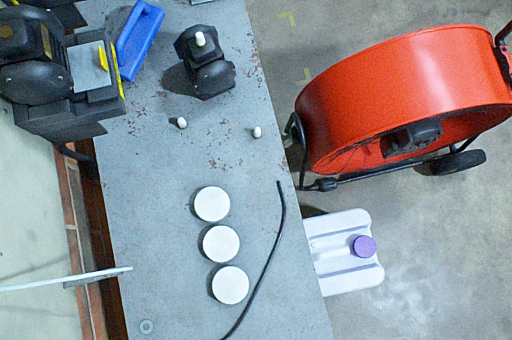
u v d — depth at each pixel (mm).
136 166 909
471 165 1694
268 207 893
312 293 861
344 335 1665
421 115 1058
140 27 913
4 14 574
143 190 899
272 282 865
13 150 625
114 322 999
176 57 956
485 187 1778
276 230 884
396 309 1684
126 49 903
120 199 896
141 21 916
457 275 1710
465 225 1747
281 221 888
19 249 577
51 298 633
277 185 902
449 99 1059
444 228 1745
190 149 916
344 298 1691
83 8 979
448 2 1938
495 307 1687
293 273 868
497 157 1802
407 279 1706
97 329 890
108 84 670
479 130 1473
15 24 554
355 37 1904
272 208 893
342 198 1767
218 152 915
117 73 708
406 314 1681
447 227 1746
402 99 1079
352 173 1751
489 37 1189
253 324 849
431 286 1701
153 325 848
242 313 853
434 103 1060
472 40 1119
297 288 863
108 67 681
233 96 939
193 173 907
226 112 932
